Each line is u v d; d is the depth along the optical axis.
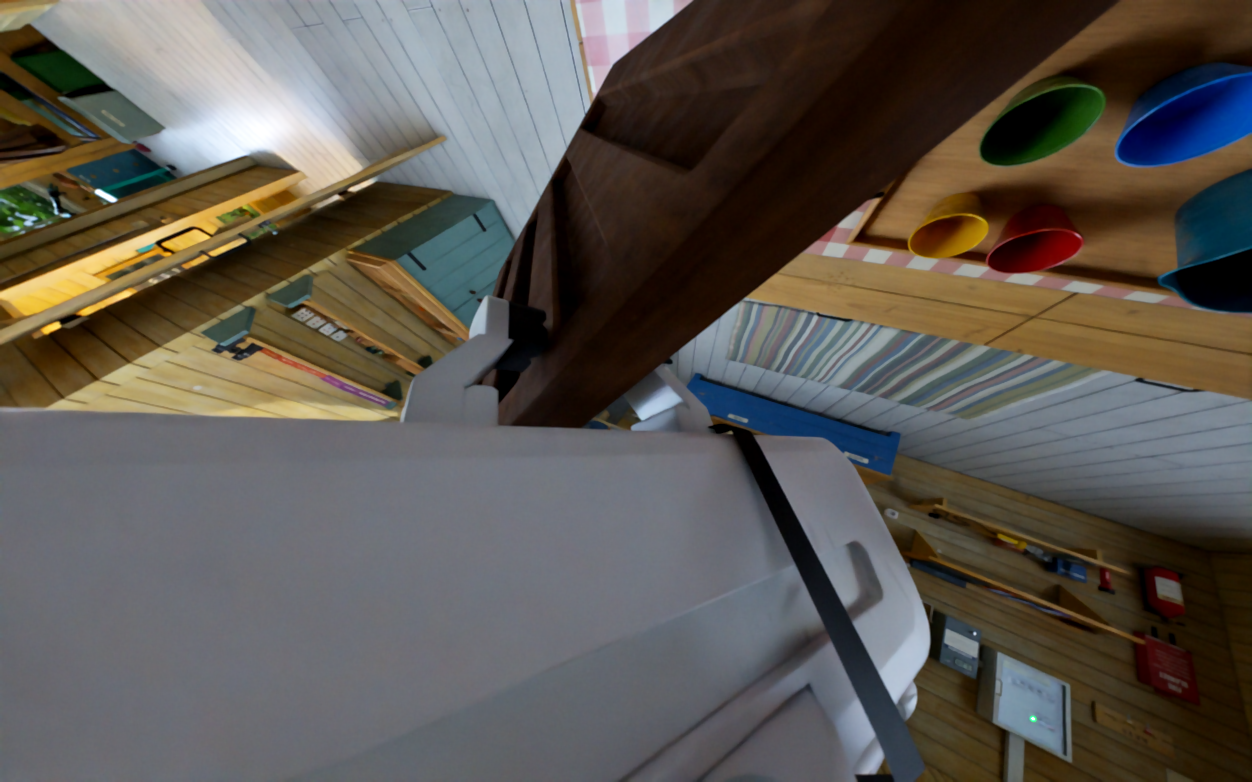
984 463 2.163
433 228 1.734
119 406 1.307
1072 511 2.189
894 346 1.572
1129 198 0.382
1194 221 0.339
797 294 1.056
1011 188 0.417
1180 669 1.684
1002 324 0.855
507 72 1.189
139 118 2.773
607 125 0.211
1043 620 1.887
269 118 2.088
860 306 0.994
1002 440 1.872
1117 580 1.955
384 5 1.161
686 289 0.057
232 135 2.499
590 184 0.128
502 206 1.889
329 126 1.903
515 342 0.073
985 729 1.668
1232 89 0.286
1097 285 0.476
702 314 0.063
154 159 3.828
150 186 3.956
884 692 0.050
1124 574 1.967
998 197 0.431
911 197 0.472
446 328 2.250
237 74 1.835
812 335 1.749
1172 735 1.591
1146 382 0.845
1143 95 0.312
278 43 1.515
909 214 0.492
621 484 0.055
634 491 0.056
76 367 1.299
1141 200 0.379
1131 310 0.704
